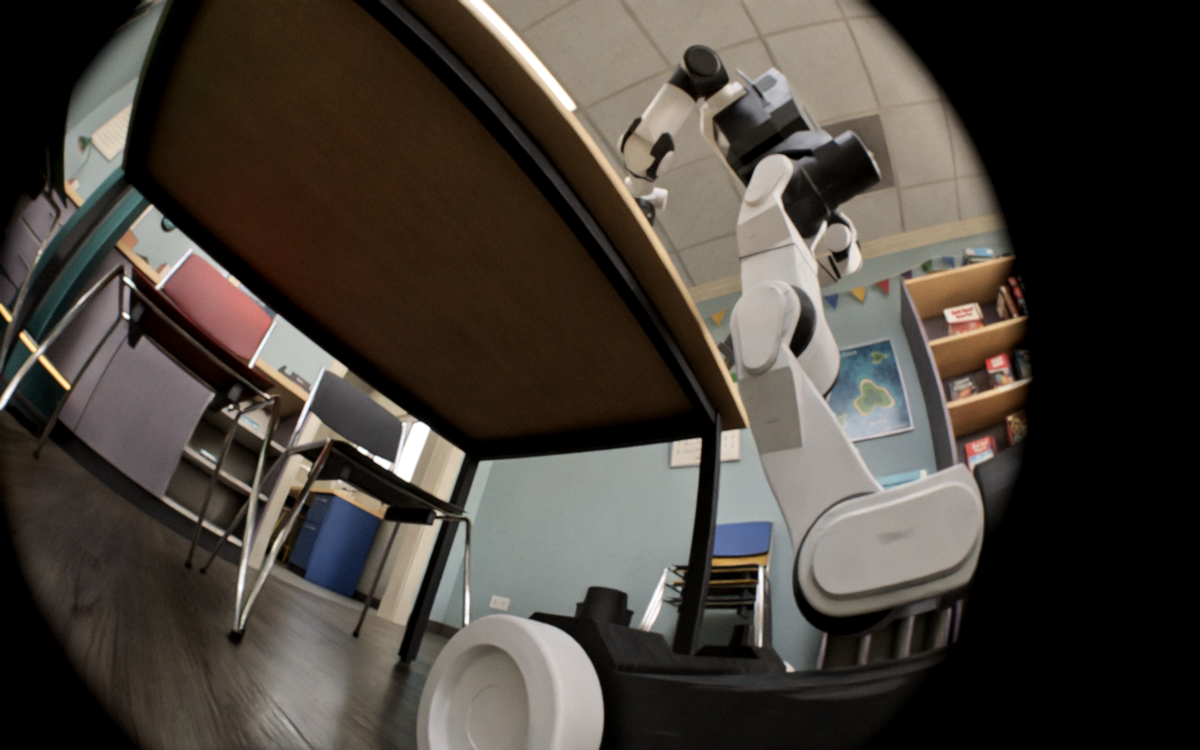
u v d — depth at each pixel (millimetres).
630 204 562
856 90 1355
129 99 1498
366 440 1384
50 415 786
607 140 2328
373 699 522
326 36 416
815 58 1346
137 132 518
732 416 896
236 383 719
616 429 1058
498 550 2966
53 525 322
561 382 973
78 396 1082
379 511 4180
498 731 268
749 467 2125
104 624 220
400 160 591
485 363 992
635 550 2309
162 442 1379
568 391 995
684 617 670
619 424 1055
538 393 1037
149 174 686
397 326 963
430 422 1270
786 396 436
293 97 510
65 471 726
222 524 1900
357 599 3605
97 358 1175
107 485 1172
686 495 2302
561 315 793
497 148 540
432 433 4416
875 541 247
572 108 2213
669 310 703
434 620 2817
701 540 745
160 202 725
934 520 200
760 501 1969
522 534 2920
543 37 1852
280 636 687
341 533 3650
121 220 970
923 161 1402
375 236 742
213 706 231
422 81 470
